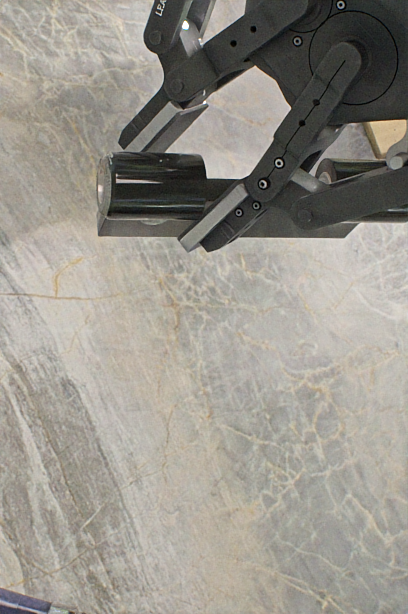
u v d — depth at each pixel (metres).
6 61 0.646
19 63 0.646
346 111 0.357
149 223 0.431
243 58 0.365
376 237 0.633
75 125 0.642
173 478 0.623
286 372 0.627
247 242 0.634
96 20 0.647
